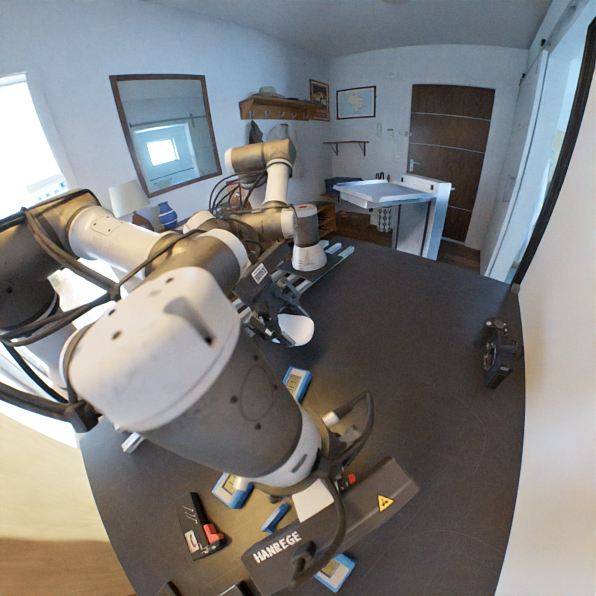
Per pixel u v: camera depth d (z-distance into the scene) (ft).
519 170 4.042
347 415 1.218
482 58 4.347
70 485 1.283
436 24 3.490
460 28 3.448
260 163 1.387
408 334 1.737
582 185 1.034
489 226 7.538
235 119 4.759
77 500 1.207
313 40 4.685
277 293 1.301
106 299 0.294
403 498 0.331
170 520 0.605
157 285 0.196
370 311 1.954
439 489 0.853
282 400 0.301
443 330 1.764
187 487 0.766
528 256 1.963
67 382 0.166
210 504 0.728
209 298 0.185
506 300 2.078
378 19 3.558
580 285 0.958
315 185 9.378
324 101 7.422
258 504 0.777
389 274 2.433
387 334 1.740
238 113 4.734
